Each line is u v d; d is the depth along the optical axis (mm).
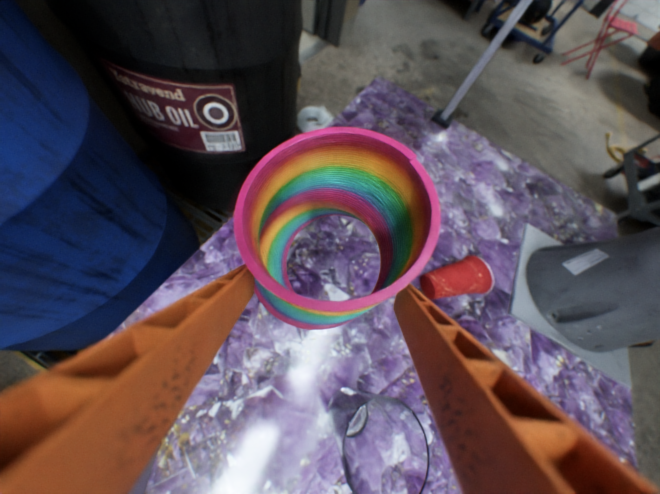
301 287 408
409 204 99
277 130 749
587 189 1971
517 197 633
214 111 578
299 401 338
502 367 52
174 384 51
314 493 301
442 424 56
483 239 544
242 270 88
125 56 459
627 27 2687
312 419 333
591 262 426
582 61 3217
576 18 4016
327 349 375
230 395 324
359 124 621
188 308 64
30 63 302
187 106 555
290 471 305
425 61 2303
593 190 1983
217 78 514
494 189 627
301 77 1787
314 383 352
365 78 1964
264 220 113
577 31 3727
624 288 382
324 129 95
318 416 336
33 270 362
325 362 367
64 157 339
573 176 2009
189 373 56
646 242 374
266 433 316
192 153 690
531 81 2620
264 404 328
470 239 536
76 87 381
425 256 73
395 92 718
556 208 648
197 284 374
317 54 1960
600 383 453
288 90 684
